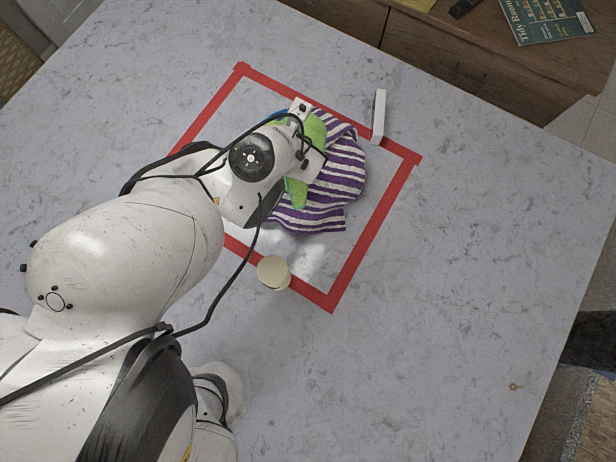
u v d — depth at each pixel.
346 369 0.816
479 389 0.802
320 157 0.588
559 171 0.944
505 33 0.996
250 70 1.040
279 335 0.838
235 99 1.014
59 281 0.206
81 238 0.213
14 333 0.211
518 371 0.811
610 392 1.488
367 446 0.773
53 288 0.205
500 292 0.860
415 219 0.912
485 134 0.976
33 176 0.956
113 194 0.939
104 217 0.234
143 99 1.017
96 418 0.184
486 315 0.845
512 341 0.829
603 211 0.912
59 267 0.206
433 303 0.854
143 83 1.032
